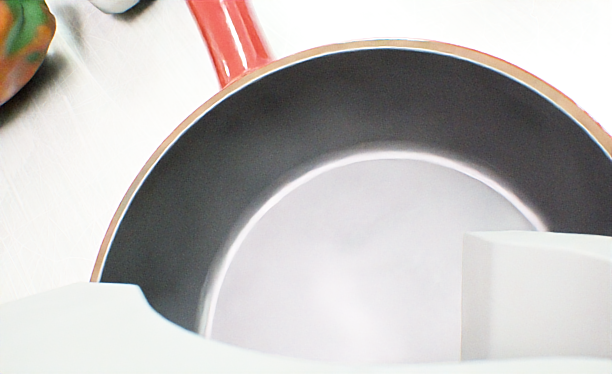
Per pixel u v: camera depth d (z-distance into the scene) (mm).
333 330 240
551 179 212
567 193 207
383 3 283
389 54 215
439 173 244
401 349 228
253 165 259
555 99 186
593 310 85
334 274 247
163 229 249
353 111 246
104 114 327
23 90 357
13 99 358
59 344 64
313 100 242
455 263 231
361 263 244
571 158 196
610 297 81
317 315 244
